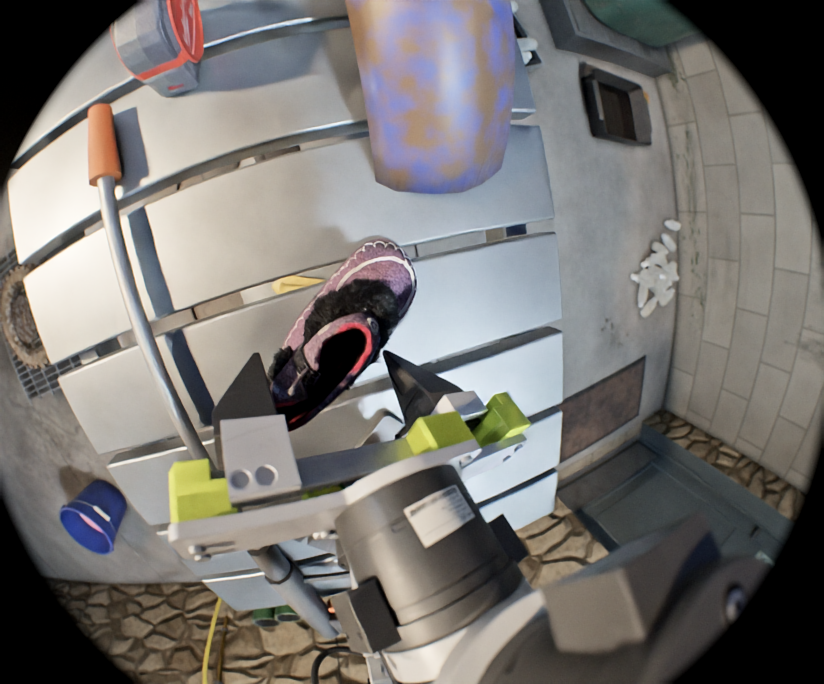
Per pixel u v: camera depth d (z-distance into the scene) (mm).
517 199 232
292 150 632
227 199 181
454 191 195
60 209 139
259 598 301
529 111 211
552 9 743
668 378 1619
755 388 990
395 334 241
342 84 175
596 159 1053
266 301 210
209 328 203
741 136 704
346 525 90
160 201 167
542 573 1036
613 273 1242
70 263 155
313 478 92
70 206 142
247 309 207
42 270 146
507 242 242
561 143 998
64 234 149
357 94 180
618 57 853
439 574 72
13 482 755
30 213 127
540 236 247
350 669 796
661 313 1424
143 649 740
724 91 664
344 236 210
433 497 89
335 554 288
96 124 116
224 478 87
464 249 236
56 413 792
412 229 220
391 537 81
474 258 238
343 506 89
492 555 81
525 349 277
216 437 93
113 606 929
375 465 105
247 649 864
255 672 762
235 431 88
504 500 339
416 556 76
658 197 1195
